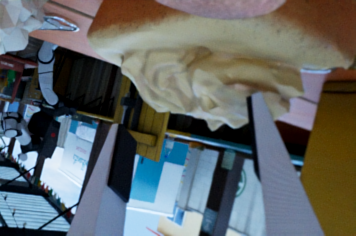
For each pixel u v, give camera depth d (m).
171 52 0.150
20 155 2.659
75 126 10.274
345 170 0.220
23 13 0.176
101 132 4.592
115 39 0.163
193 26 0.125
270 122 0.111
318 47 0.118
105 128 4.608
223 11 0.067
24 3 0.173
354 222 0.209
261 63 0.132
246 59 0.132
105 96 4.697
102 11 0.182
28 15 0.177
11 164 8.695
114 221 0.137
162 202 8.129
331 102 0.238
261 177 0.102
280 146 0.104
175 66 0.154
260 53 0.122
